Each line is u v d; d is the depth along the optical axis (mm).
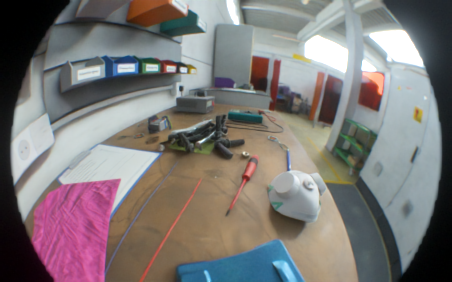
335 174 1666
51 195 89
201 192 219
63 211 92
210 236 151
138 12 221
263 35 4515
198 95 663
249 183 248
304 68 4912
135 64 288
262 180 257
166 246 128
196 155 322
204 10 837
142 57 438
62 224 71
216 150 349
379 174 897
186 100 656
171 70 490
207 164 293
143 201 184
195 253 127
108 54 257
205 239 146
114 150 300
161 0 201
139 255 106
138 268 90
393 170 641
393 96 567
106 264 73
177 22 427
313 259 110
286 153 361
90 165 225
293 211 168
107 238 107
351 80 1509
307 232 150
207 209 190
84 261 53
